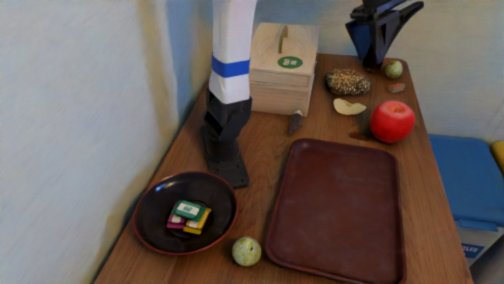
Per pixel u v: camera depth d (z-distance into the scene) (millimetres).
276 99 788
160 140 739
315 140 710
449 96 1095
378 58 650
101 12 495
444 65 1031
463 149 1100
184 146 734
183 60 815
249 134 760
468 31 956
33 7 381
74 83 456
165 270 522
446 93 1090
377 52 644
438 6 928
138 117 632
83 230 513
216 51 555
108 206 570
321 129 769
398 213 569
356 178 648
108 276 518
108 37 517
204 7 920
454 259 529
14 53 364
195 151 721
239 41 539
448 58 1015
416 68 1053
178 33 769
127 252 547
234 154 683
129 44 575
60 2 418
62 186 457
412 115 682
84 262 526
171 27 729
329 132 761
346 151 699
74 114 463
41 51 398
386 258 525
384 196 615
